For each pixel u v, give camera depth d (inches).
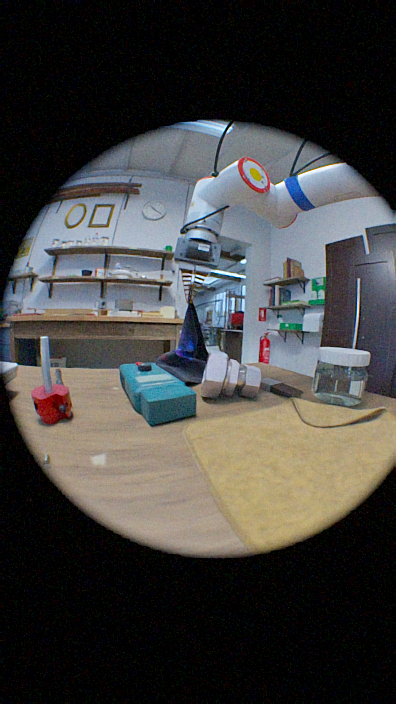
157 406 6.19
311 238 72.50
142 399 6.59
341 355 7.51
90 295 62.26
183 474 3.86
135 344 72.67
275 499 2.87
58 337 38.04
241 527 2.14
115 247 57.32
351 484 2.62
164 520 2.26
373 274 44.11
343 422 5.76
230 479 3.67
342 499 2.24
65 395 5.04
